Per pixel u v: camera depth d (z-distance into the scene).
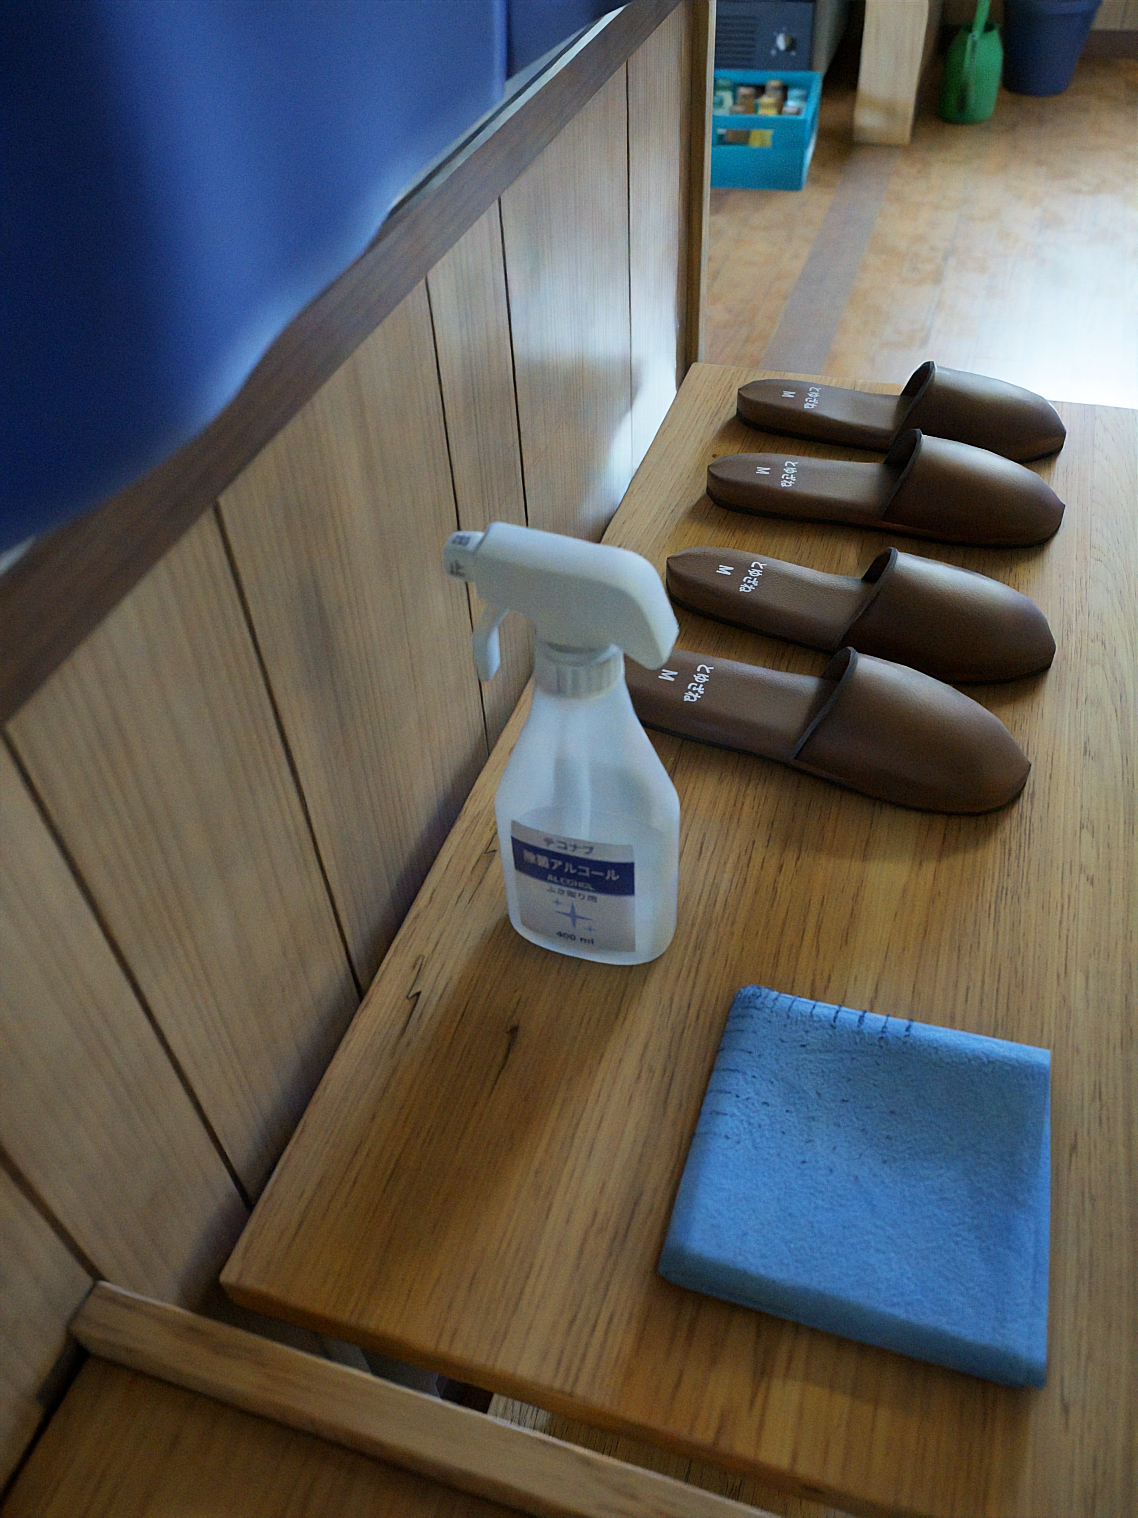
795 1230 0.510
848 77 3.560
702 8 0.951
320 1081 0.642
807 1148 0.537
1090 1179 0.534
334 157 0.360
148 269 0.276
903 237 2.725
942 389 0.934
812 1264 0.500
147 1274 0.505
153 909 0.459
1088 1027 0.588
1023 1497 0.449
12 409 0.259
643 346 0.998
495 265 0.664
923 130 3.209
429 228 0.560
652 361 1.037
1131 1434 0.462
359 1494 0.425
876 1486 0.454
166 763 0.449
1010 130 3.176
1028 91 3.349
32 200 0.248
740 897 0.655
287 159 0.336
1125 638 0.792
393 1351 0.512
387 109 0.394
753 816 0.697
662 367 1.075
